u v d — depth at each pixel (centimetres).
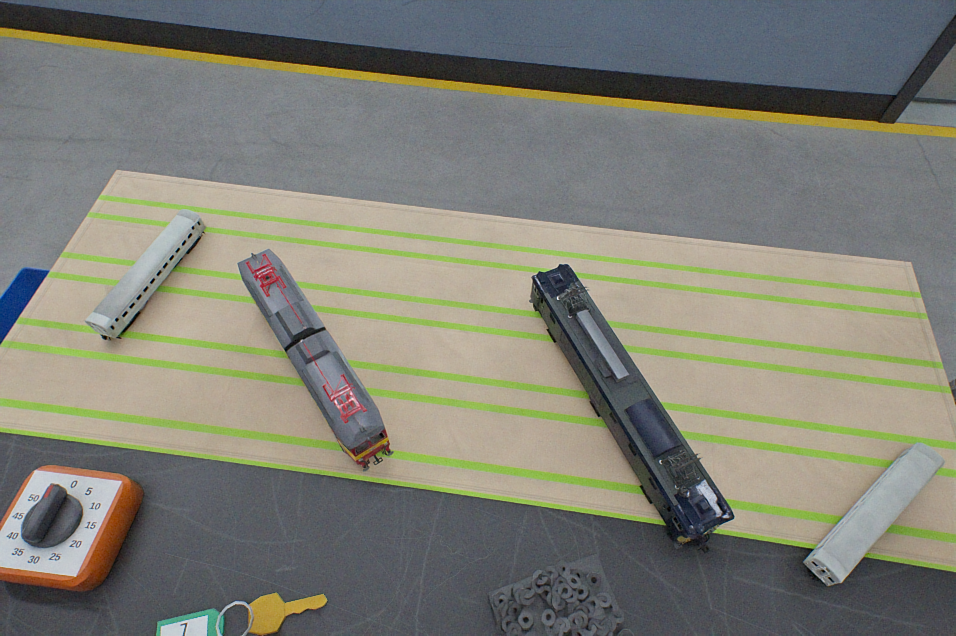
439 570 41.5
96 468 44.9
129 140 194.8
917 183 190.0
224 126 199.3
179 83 210.2
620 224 179.6
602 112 206.3
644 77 202.3
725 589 41.2
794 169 192.8
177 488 44.2
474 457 45.6
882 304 53.7
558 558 42.0
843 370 50.2
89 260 54.9
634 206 183.6
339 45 208.3
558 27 192.4
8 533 40.0
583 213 181.7
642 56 196.7
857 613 40.6
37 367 49.1
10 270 167.0
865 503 42.0
